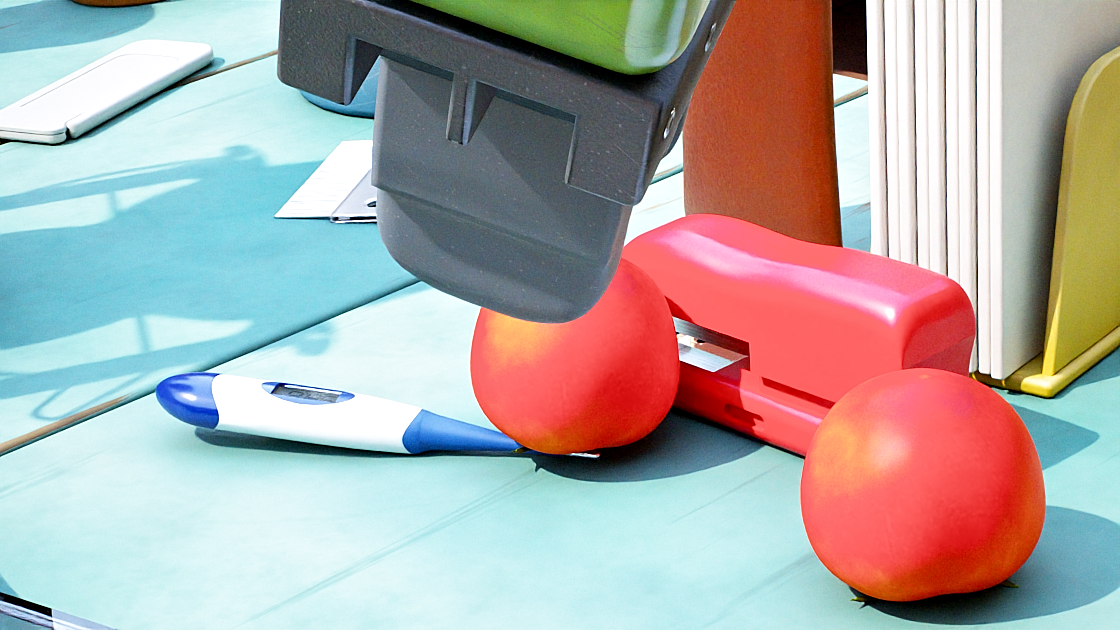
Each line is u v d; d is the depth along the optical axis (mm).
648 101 332
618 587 638
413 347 780
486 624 626
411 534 671
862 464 601
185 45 1060
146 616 642
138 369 780
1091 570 630
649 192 885
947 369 669
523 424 681
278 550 668
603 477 693
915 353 655
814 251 687
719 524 664
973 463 597
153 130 985
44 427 748
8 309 832
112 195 922
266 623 635
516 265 402
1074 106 702
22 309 831
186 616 641
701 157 810
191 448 727
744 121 782
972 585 607
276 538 675
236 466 715
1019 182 701
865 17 3584
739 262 690
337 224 879
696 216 721
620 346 674
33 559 674
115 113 1000
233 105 1006
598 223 386
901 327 651
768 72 767
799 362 679
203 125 986
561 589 639
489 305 411
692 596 631
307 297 822
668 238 708
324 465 711
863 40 3489
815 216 774
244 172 934
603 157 342
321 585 650
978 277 711
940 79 695
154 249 871
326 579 653
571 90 335
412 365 768
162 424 743
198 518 688
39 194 929
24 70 1068
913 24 697
